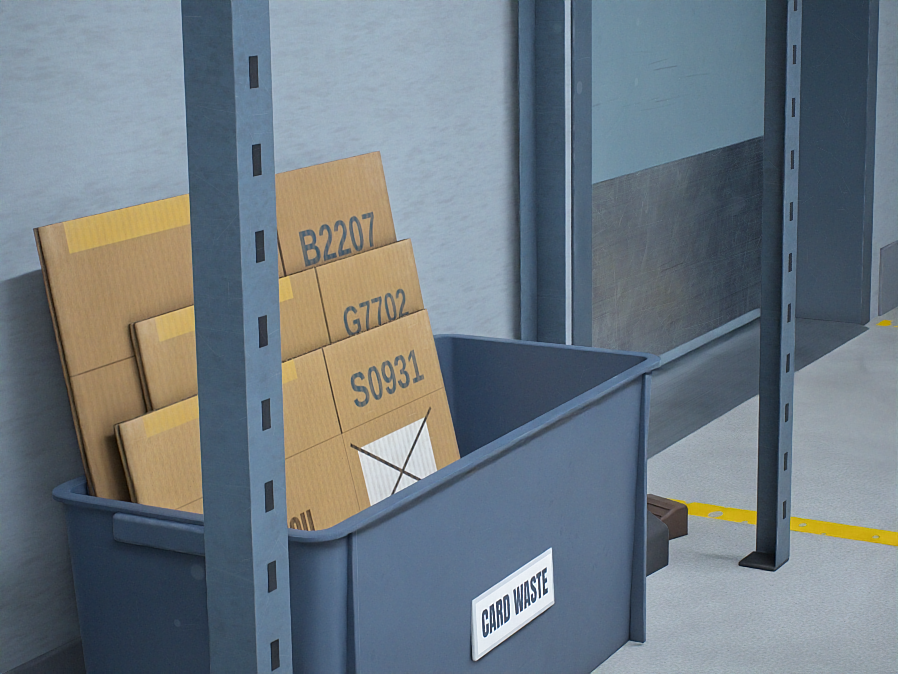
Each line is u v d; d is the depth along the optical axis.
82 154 1.427
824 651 1.713
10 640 1.409
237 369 1.117
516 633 1.516
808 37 2.983
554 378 1.756
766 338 1.917
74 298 1.353
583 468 1.590
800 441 2.388
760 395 1.932
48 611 1.442
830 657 1.699
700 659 1.700
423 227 1.859
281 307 1.554
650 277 2.676
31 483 1.413
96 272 1.376
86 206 1.436
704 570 1.929
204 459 1.143
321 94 1.688
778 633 1.758
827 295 3.048
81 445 1.351
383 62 1.770
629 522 1.698
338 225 1.653
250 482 1.129
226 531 1.145
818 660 1.693
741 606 1.828
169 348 1.424
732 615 1.805
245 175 1.096
